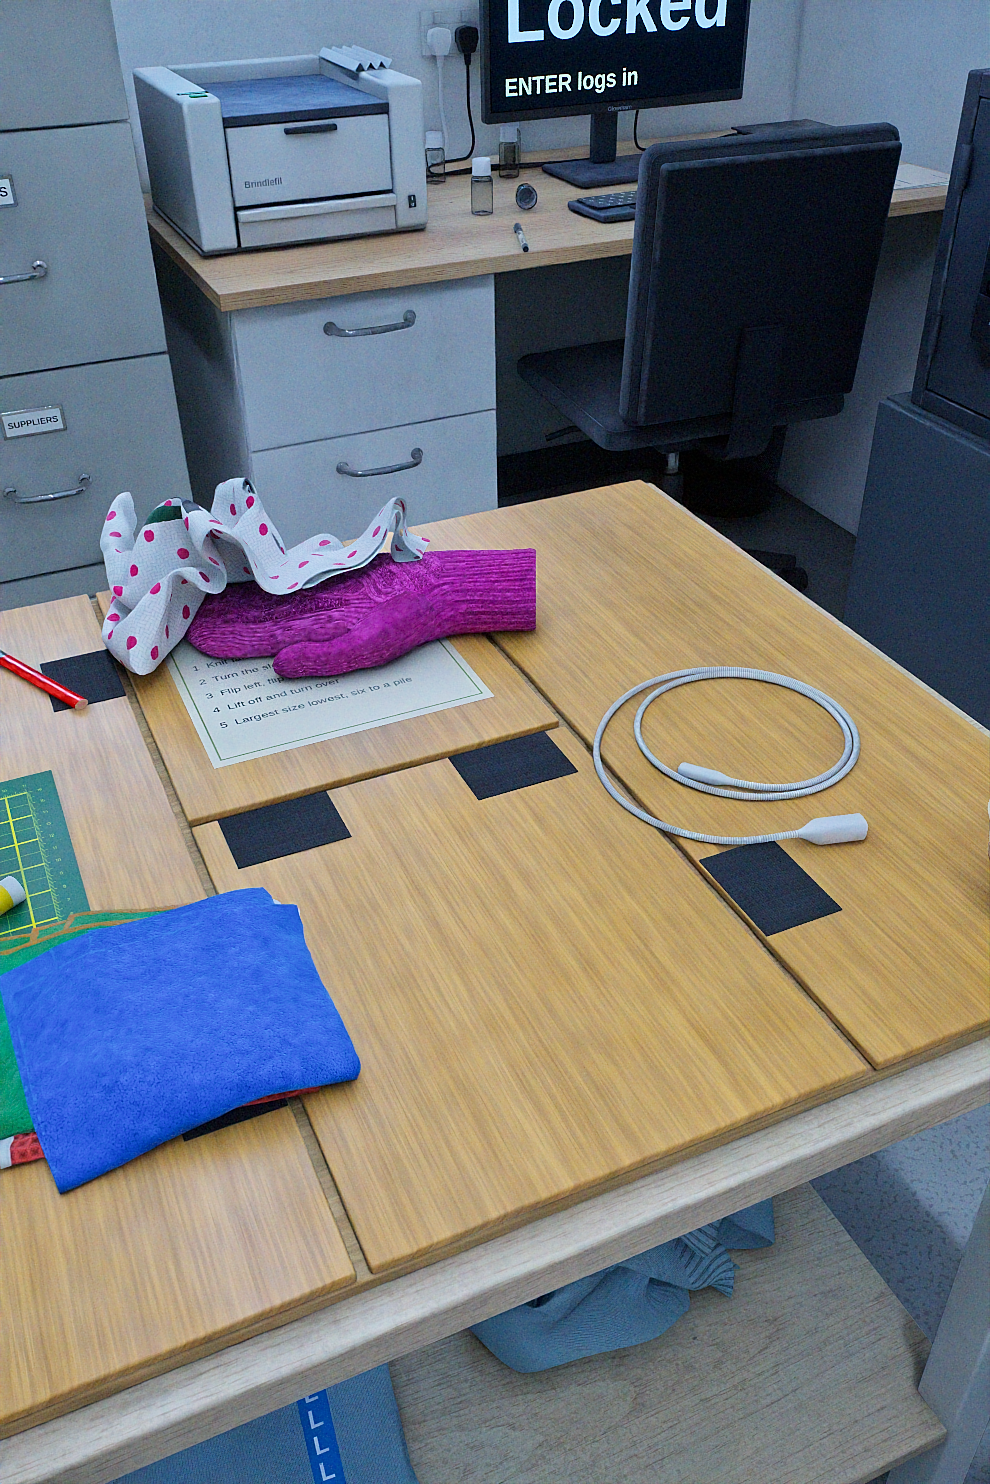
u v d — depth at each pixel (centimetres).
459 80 245.9
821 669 91.6
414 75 242.0
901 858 74.6
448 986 66.9
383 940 69.8
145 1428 50.1
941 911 70.9
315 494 205.4
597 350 239.7
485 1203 56.2
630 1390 104.6
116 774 82.7
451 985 66.9
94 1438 49.8
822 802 79.0
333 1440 95.6
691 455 284.0
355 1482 93.2
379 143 196.1
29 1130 58.8
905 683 89.9
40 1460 49.1
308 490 204.6
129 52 220.9
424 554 97.8
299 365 193.1
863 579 224.6
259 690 90.7
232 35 226.0
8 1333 51.7
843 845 75.6
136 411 191.6
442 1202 56.3
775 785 79.7
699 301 195.5
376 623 91.3
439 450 210.4
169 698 90.1
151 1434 50.1
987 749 83.3
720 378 205.5
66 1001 63.0
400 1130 59.5
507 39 217.0
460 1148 58.6
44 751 85.0
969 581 200.3
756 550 254.0
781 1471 99.2
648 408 204.2
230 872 74.6
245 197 192.3
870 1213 142.4
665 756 83.3
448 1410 103.6
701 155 184.0
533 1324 103.1
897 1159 148.1
